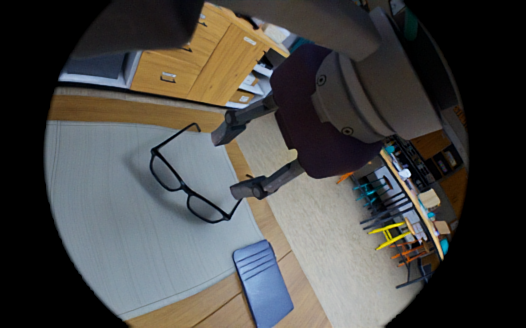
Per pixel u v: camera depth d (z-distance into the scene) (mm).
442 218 3816
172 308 182
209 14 1121
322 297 1494
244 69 1708
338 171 70
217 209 245
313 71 67
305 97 71
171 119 343
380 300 2032
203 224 266
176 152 307
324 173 75
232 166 375
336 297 1598
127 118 281
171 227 234
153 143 288
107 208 196
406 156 4352
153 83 1376
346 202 2985
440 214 3854
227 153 391
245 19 1526
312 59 67
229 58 1519
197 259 232
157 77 1348
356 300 1749
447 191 3548
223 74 1644
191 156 322
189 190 238
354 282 1906
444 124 3722
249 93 2220
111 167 224
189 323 183
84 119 232
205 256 242
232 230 293
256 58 1655
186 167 303
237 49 1475
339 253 2038
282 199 1926
